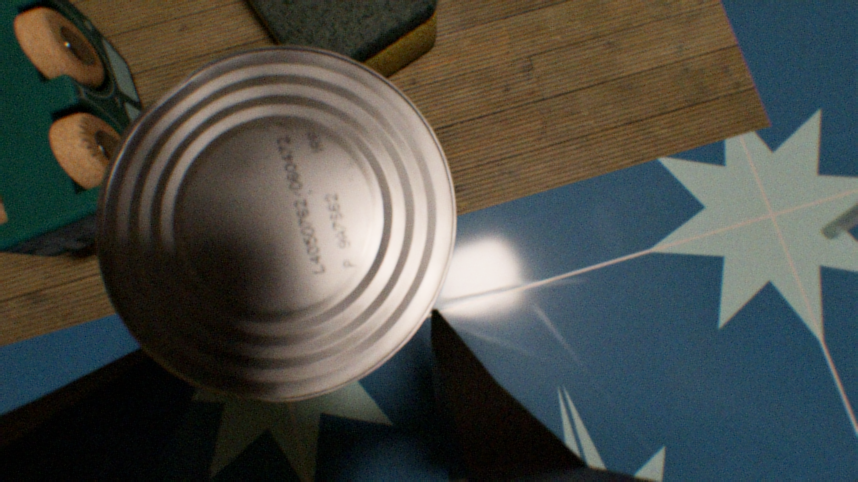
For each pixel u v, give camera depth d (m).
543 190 0.191
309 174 0.089
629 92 0.197
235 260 0.087
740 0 0.203
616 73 0.198
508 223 0.190
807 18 0.201
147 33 0.203
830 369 0.181
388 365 0.183
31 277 0.189
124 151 0.090
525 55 0.200
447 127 0.196
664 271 0.187
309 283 0.087
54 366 0.185
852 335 0.183
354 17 0.168
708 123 0.195
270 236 0.088
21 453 0.070
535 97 0.197
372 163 0.090
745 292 0.186
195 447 0.180
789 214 0.190
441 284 0.086
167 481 0.178
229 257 0.087
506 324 0.185
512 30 0.201
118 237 0.088
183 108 0.091
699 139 0.194
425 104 0.197
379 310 0.086
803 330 0.183
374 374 0.183
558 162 0.193
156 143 0.091
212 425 0.181
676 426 0.179
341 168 0.089
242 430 0.181
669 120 0.195
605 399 0.181
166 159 0.090
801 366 0.182
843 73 0.198
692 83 0.197
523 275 0.188
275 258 0.087
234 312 0.087
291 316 0.086
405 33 0.174
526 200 0.192
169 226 0.089
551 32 0.201
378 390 0.182
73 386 0.085
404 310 0.086
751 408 0.180
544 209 0.191
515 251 0.189
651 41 0.200
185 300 0.087
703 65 0.198
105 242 0.088
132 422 0.091
